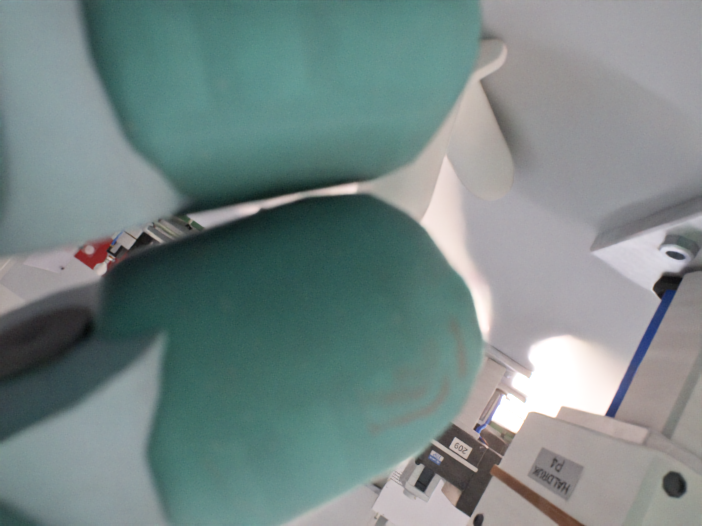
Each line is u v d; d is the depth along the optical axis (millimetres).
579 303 172
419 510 4403
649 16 67
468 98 93
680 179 91
